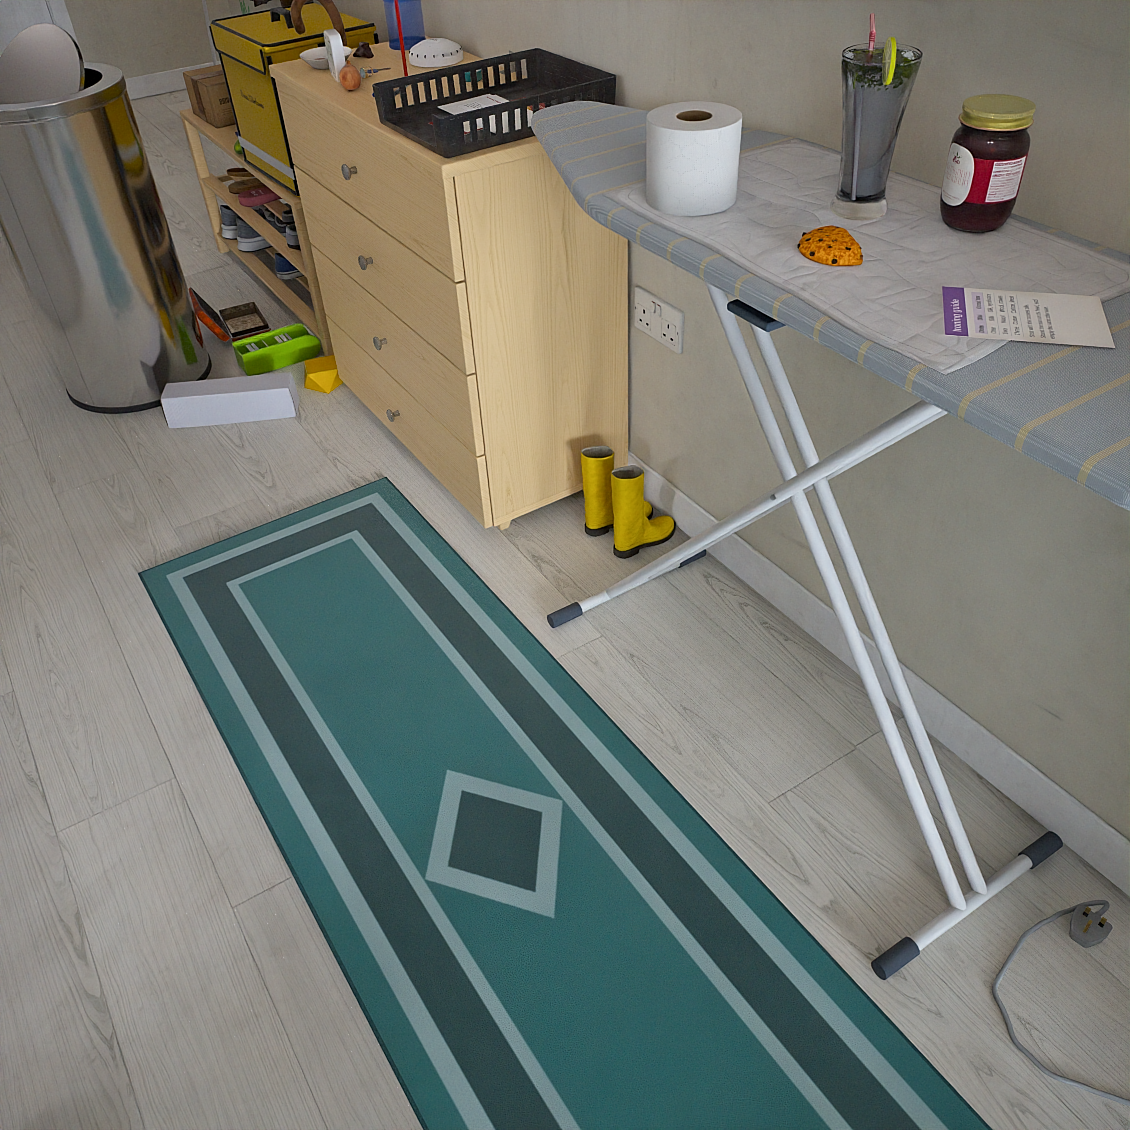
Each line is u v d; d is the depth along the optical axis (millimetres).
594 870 1517
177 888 1532
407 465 2369
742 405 1795
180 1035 1360
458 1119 1257
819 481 1391
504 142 1654
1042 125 1122
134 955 1452
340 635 1931
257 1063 1327
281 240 2797
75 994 1411
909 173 1299
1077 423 828
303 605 2002
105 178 2279
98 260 2357
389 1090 1293
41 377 2776
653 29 1612
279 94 2136
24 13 4433
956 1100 1247
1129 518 1220
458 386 1907
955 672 1590
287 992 1399
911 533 1553
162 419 2578
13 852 1595
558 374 1967
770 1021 1332
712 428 1904
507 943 1433
